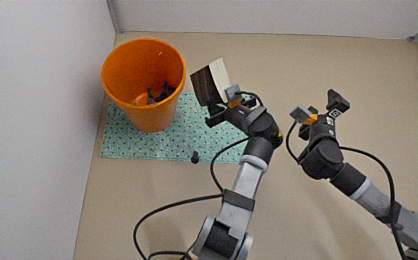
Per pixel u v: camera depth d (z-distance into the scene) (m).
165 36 1.292
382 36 1.235
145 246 0.902
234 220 0.524
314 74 1.170
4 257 0.537
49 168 0.719
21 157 0.593
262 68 1.192
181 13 1.202
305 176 0.982
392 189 0.537
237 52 1.235
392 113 1.077
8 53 0.534
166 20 1.242
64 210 0.820
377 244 0.875
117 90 0.992
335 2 1.095
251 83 1.161
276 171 0.994
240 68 1.197
